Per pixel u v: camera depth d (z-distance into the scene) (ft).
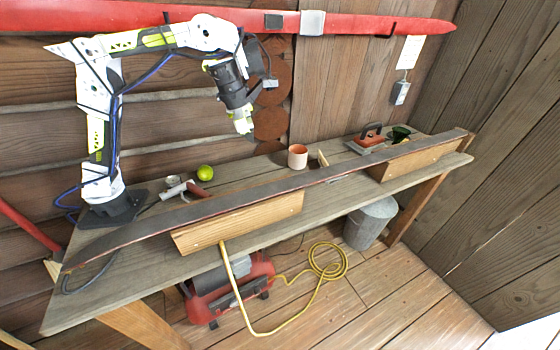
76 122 1.855
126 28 1.538
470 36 2.934
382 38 2.566
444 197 3.826
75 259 1.418
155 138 2.233
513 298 3.274
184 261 1.666
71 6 1.365
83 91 1.270
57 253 2.309
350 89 2.998
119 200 1.895
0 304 2.611
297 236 5.011
